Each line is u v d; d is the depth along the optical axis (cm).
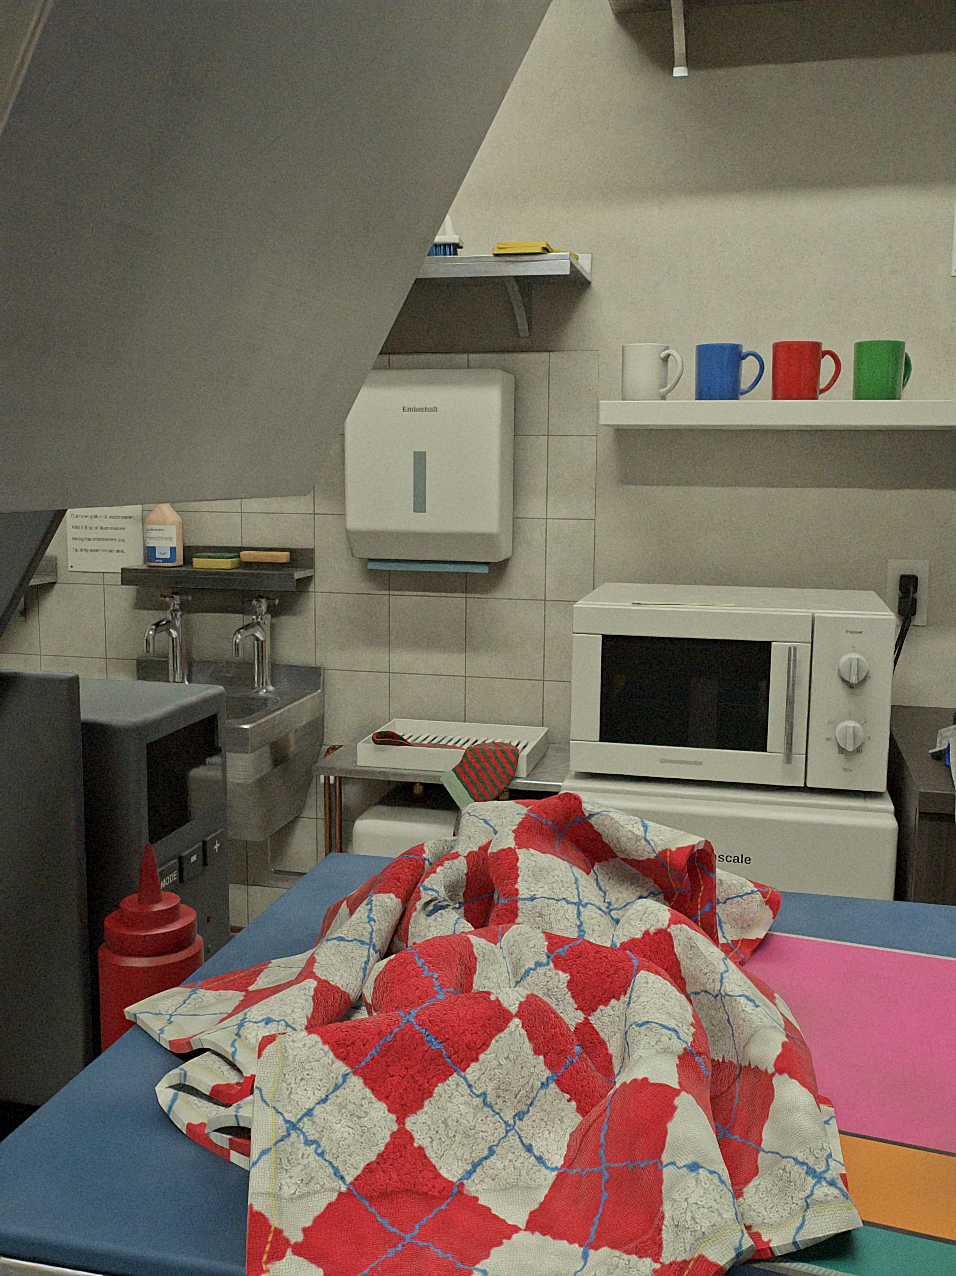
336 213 55.0
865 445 210.8
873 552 212.8
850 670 170.3
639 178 213.5
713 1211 34.0
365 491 218.3
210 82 40.7
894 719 202.3
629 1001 41.5
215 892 78.0
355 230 57.9
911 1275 35.6
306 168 50.1
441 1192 38.2
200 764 75.0
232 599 241.4
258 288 51.9
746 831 170.7
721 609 176.8
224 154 43.9
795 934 62.3
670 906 53.3
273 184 48.3
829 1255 36.5
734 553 218.3
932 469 208.8
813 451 212.9
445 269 198.3
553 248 218.5
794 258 209.4
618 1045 42.4
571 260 195.0
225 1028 46.0
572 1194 38.0
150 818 69.0
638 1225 35.5
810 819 168.6
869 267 206.8
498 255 196.0
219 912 78.7
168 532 234.3
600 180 215.1
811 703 174.6
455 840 57.0
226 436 57.0
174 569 232.3
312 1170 37.4
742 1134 40.0
